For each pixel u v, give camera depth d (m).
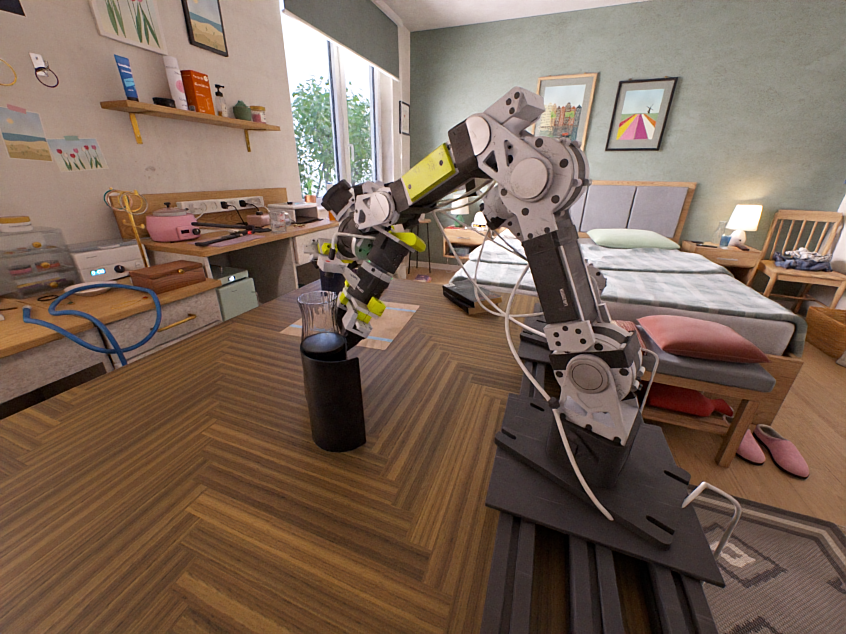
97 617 0.323
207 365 0.737
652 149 3.036
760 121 2.748
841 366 2.176
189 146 1.549
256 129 1.773
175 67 1.369
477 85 3.367
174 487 0.455
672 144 2.993
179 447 0.520
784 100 2.660
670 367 1.331
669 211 3.124
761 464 1.415
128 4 1.254
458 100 3.475
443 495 0.449
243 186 1.849
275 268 1.699
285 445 0.526
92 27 1.183
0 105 1.018
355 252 0.598
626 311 1.706
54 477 0.467
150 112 1.279
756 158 2.833
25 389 0.788
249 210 1.840
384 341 0.851
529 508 0.384
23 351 0.774
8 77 1.025
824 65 2.527
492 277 1.994
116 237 1.338
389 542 0.391
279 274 1.704
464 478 0.475
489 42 3.208
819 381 2.012
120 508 0.426
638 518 0.364
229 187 1.770
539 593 0.346
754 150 2.820
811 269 2.597
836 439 1.569
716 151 2.906
